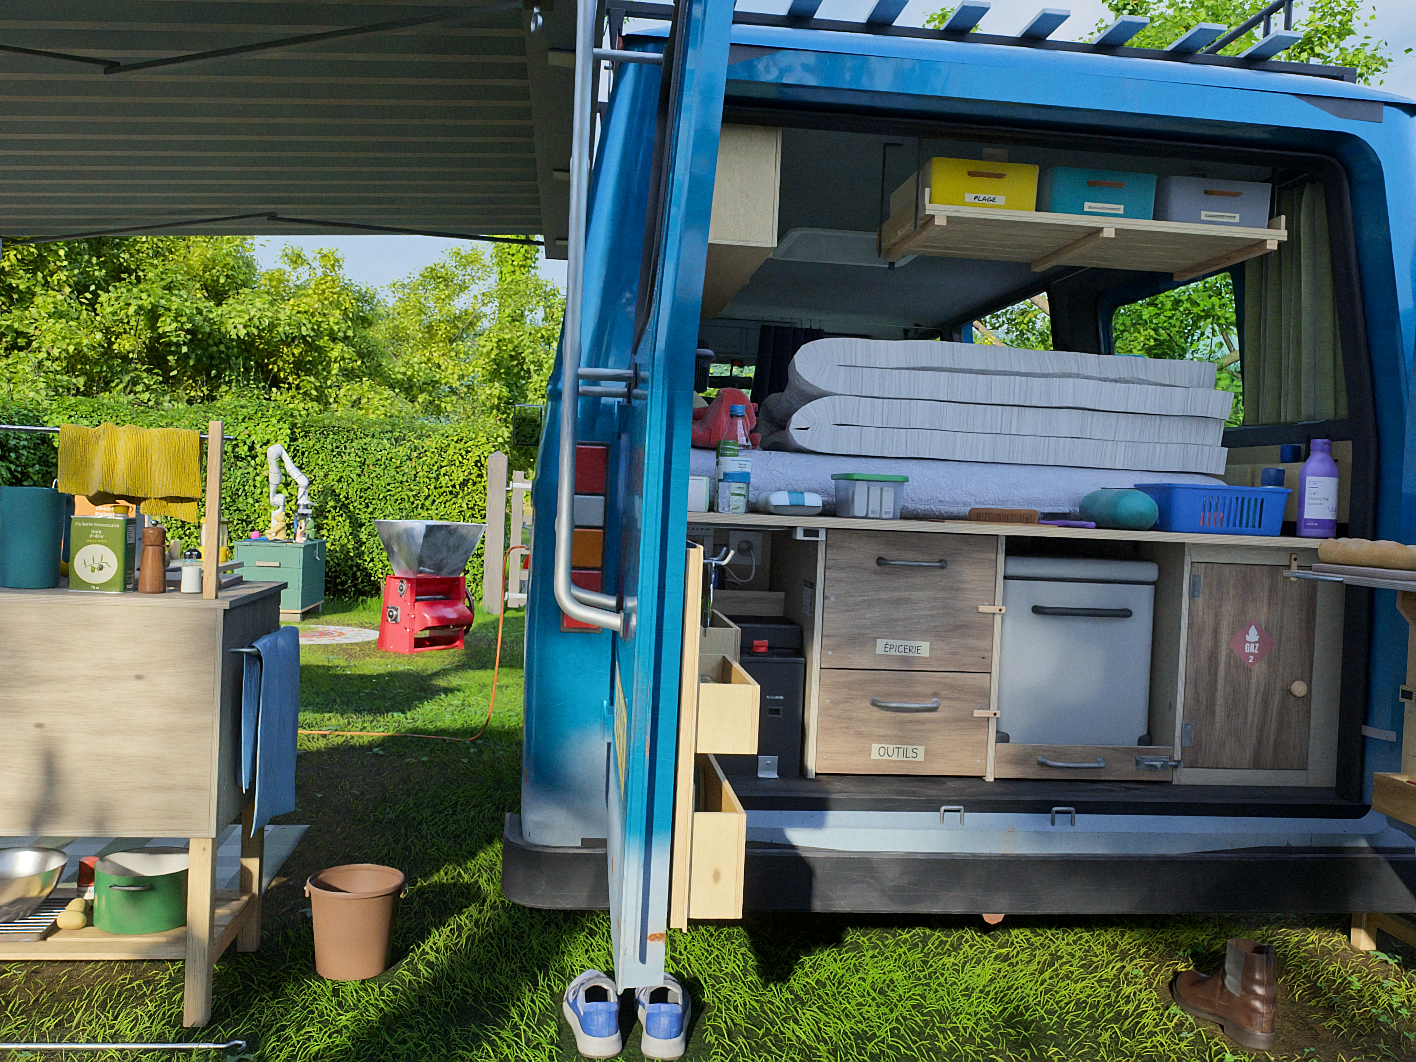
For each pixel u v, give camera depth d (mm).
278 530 8985
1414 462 2283
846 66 2257
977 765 2482
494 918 2889
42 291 11166
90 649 2198
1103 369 2770
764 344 5083
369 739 4827
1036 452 2707
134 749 2211
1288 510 2695
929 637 2463
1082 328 3967
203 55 2526
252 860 2614
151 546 2286
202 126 3200
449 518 9804
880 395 2668
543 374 15645
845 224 3579
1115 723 2577
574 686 2194
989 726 2483
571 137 3084
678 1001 2407
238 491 9775
